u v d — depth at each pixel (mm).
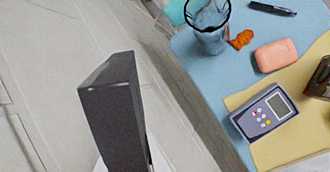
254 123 344
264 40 355
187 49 422
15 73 167
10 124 137
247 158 403
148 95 432
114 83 84
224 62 395
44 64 208
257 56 347
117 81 85
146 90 439
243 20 365
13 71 166
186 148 439
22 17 215
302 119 346
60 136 175
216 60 401
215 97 414
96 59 324
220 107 413
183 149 421
